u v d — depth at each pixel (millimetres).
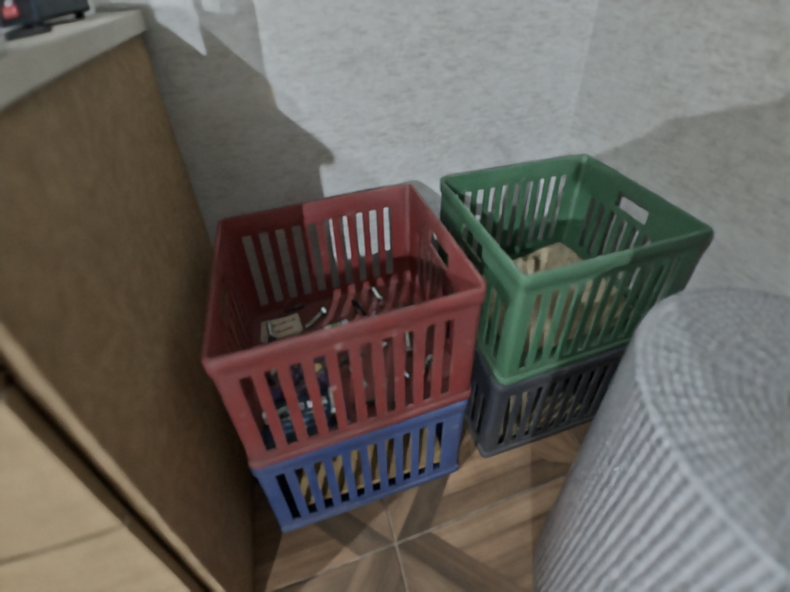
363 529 743
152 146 562
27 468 283
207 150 743
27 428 265
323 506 733
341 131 806
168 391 472
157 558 406
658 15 698
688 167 696
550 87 899
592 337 708
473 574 683
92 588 398
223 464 632
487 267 669
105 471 335
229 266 701
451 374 628
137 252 453
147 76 590
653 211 748
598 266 592
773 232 582
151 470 395
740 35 575
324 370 709
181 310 568
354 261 854
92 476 326
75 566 368
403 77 784
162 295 506
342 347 513
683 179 710
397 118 828
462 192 847
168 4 606
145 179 515
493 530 736
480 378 779
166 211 576
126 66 513
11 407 254
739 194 620
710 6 609
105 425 330
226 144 748
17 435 265
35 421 274
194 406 550
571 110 951
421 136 867
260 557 710
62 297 303
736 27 578
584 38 858
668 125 719
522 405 914
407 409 641
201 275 703
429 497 786
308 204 745
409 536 732
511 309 611
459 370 630
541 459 838
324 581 680
